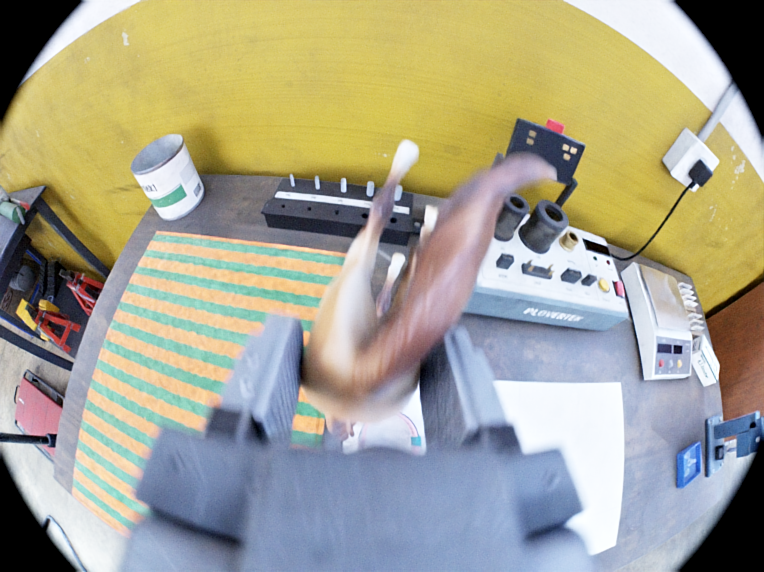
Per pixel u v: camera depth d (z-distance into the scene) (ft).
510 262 0.988
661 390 1.027
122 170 1.504
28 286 2.942
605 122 0.910
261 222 1.327
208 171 1.559
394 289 1.205
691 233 1.233
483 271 1.020
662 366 0.988
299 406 0.929
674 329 1.035
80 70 0.687
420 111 1.134
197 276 1.137
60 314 2.653
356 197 1.308
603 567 0.574
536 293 0.996
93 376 0.832
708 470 0.692
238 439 0.171
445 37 0.800
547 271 1.022
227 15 0.707
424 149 1.321
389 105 1.127
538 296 0.991
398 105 1.122
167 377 0.907
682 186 0.983
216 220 1.318
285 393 0.273
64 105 0.849
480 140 1.212
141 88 0.950
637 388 1.035
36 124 0.863
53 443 1.205
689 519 0.573
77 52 0.572
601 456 0.871
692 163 0.732
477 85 0.965
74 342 2.727
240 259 1.200
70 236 2.055
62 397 2.521
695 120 0.626
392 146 1.333
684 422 0.917
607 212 1.381
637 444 0.886
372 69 0.974
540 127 0.825
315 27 0.804
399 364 0.249
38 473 1.783
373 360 0.266
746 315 1.309
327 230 1.289
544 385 1.036
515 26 0.685
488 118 1.097
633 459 0.849
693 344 1.159
